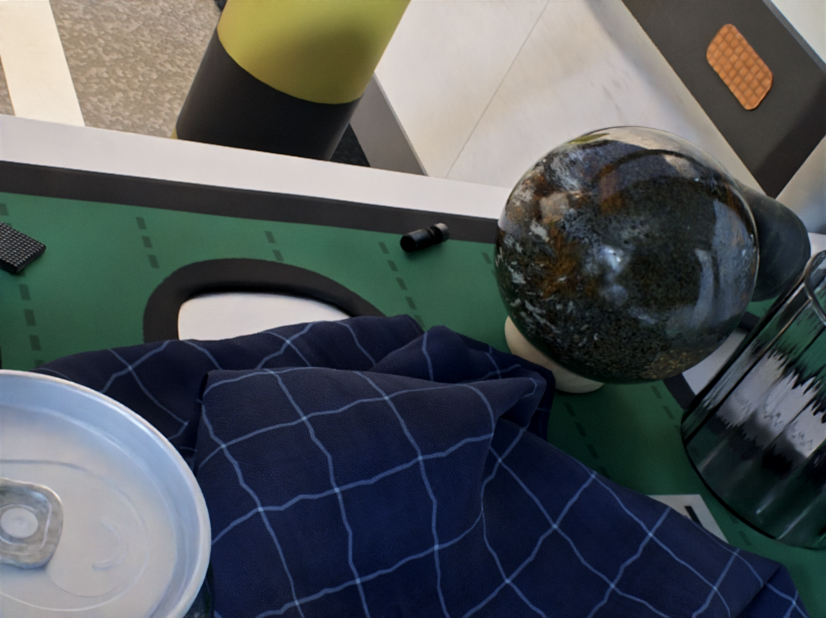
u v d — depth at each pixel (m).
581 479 0.467
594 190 0.490
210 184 0.553
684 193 0.488
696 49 1.272
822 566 0.539
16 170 0.503
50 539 0.202
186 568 0.211
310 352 0.486
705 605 0.452
